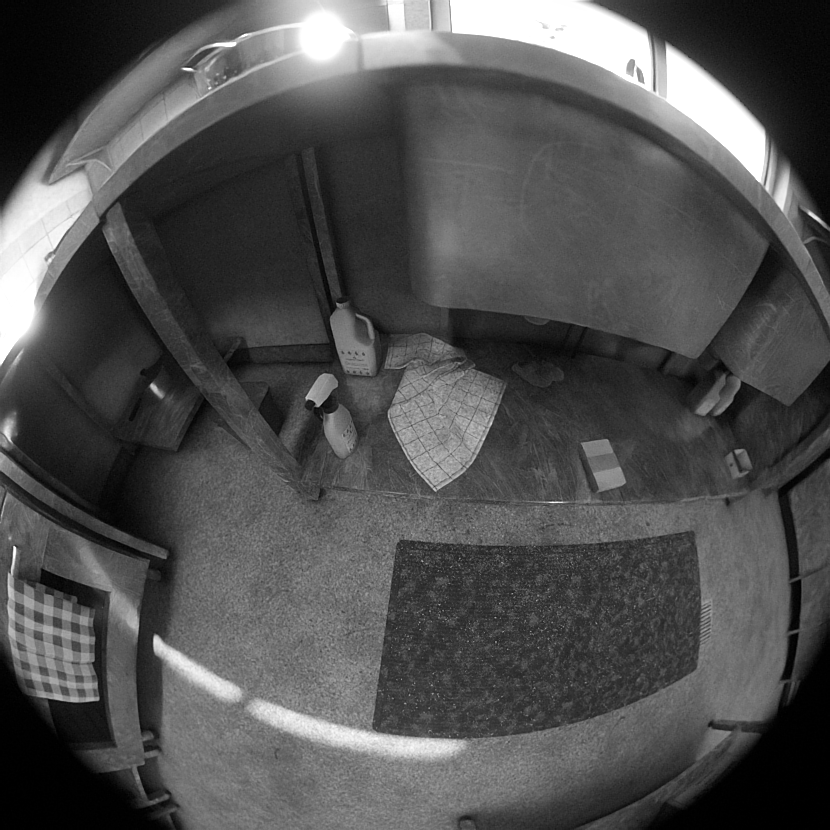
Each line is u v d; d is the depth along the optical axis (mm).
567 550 687
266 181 504
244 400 424
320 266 735
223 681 463
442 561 700
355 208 609
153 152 62
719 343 256
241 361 1195
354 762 351
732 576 467
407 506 801
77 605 185
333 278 764
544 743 348
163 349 1047
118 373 786
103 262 500
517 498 625
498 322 909
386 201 589
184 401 824
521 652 536
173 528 743
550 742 345
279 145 257
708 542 592
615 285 209
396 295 870
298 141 272
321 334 1045
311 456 711
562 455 682
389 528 765
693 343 226
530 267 222
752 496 626
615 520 720
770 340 137
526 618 591
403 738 411
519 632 570
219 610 601
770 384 193
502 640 564
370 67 54
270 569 692
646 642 463
